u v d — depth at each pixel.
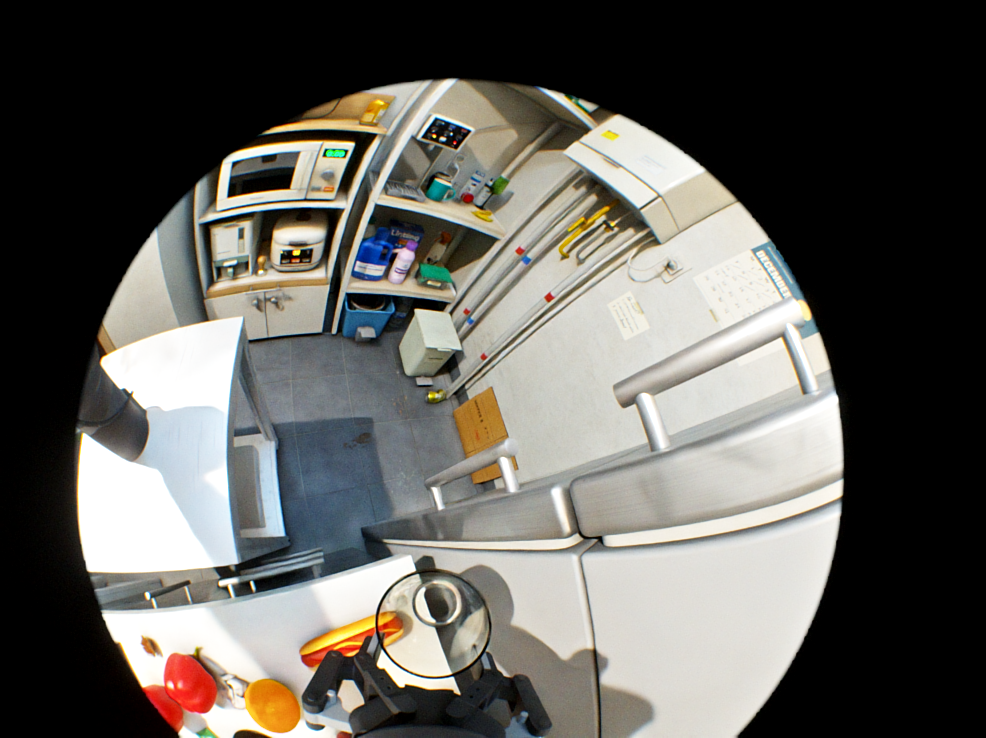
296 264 0.741
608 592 0.174
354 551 0.790
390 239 0.978
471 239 1.161
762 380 0.338
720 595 0.095
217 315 0.706
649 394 0.156
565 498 0.213
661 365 0.140
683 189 0.195
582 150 0.320
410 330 1.282
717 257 0.312
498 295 1.125
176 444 0.256
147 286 0.225
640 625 0.148
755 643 0.060
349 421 1.223
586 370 0.859
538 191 0.717
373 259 0.910
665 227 0.371
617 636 0.166
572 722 0.207
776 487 0.065
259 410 0.650
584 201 0.532
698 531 0.119
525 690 0.127
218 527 0.278
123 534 0.156
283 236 0.584
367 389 1.309
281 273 0.756
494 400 1.302
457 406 1.575
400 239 0.995
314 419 1.134
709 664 0.089
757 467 0.076
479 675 0.154
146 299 0.261
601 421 0.854
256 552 0.400
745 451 0.083
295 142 0.200
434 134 0.339
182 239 0.257
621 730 0.145
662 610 0.133
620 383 0.172
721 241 0.265
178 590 0.427
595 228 0.617
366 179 0.606
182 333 0.268
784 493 0.060
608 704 0.166
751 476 0.080
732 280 0.307
